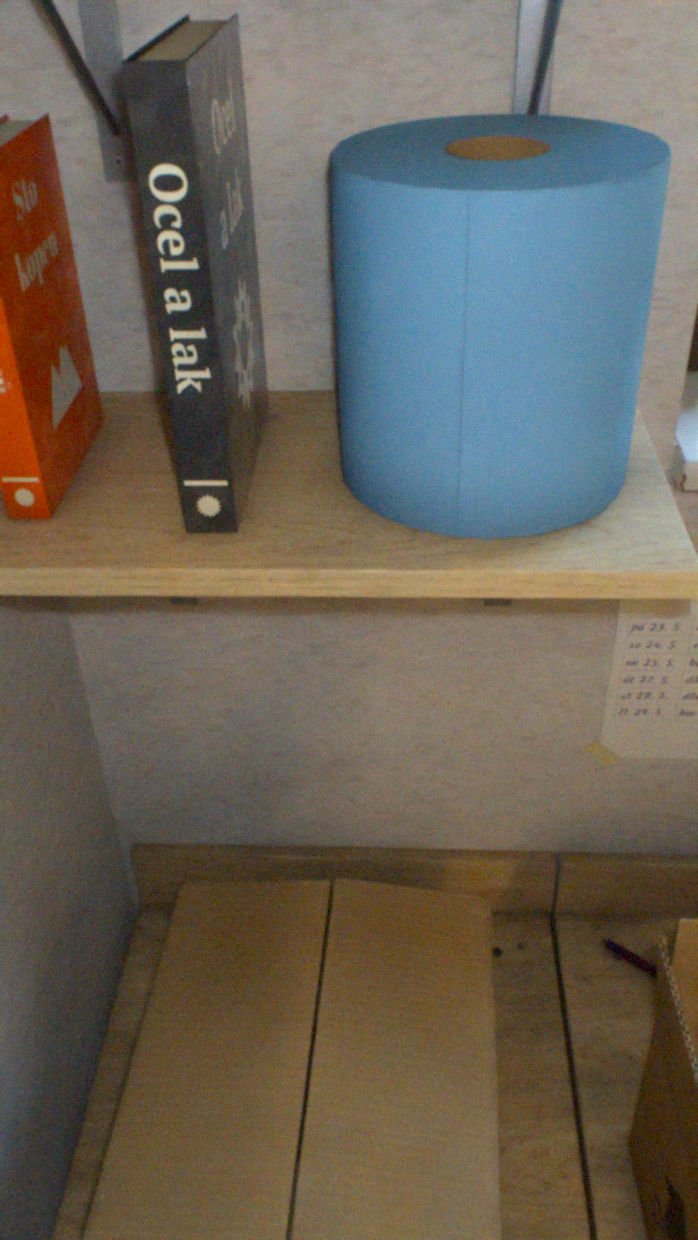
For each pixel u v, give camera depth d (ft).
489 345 1.872
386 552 2.075
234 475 2.106
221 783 3.572
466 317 1.848
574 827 3.603
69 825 3.217
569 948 3.655
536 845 3.665
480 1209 2.349
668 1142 2.651
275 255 2.533
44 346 2.175
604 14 2.211
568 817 3.577
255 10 2.240
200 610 3.156
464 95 2.312
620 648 3.149
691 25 2.215
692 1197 2.447
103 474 2.376
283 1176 2.383
